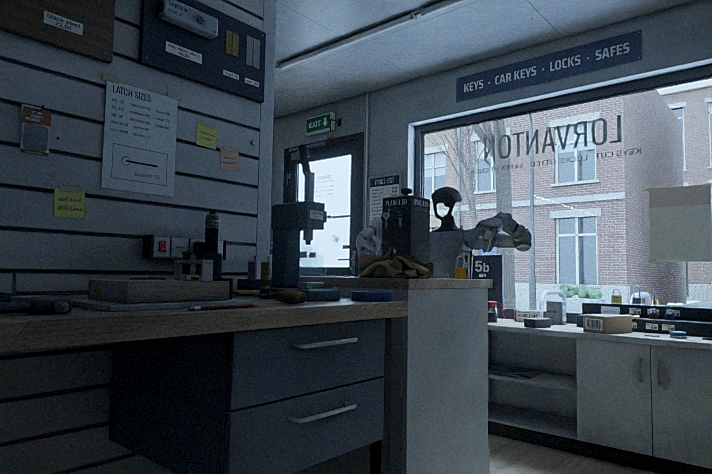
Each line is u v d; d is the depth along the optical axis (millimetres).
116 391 1292
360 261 1955
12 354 1205
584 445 2684
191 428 1065
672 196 2884
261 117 1792
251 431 1020
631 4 2826
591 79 3106
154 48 1477
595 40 3105
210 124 1632
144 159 1462
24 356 1232
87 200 1343
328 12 2968
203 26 1554
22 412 1216
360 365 1279
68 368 1295
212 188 1632
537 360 3200
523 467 2509
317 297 1313
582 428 2649
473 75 3629
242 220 1717
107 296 975
